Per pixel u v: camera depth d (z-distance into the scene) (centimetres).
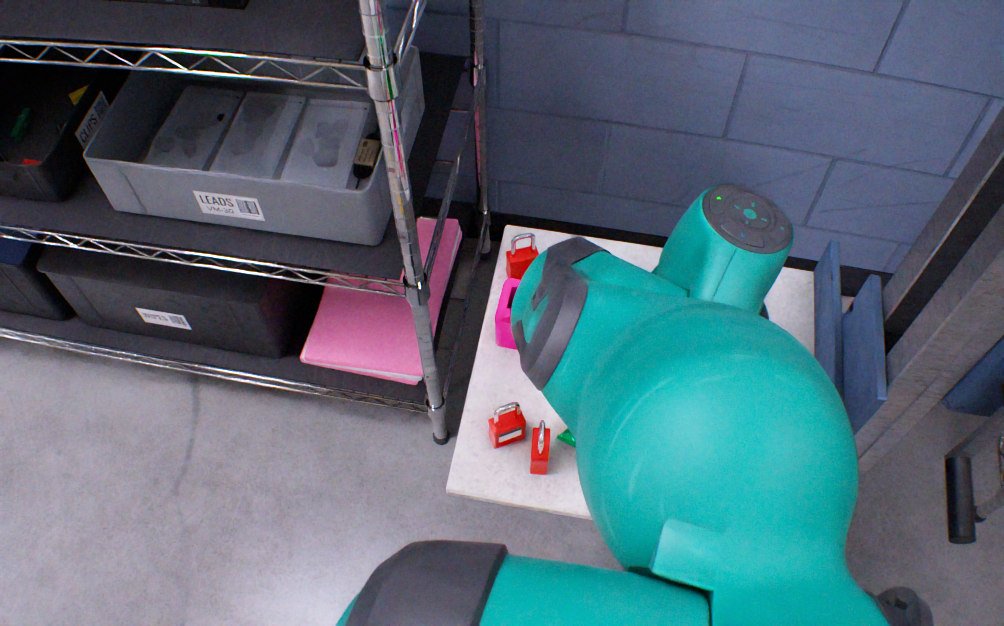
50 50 130.6
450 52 140.0
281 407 164.9
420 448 160.5
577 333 41.4
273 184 107.0
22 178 116.5
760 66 130.0
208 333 147.6
